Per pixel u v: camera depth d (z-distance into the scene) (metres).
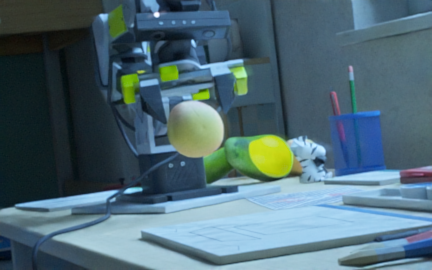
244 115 2.697
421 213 1.139
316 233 0.994
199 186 1.584
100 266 1.116
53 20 3.465
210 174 1.843
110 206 1.513
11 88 4.405
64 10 3.477
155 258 1.016
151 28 1.445
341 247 0.950
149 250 1.082
